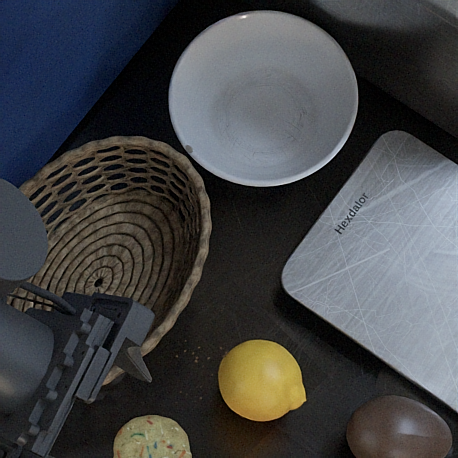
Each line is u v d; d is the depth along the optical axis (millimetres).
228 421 881
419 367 869
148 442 869
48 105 876
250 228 925
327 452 871
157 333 834
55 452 880
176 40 975
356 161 937
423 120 945
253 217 927
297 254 898
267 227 924
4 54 765
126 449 868
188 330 903
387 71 915
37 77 830
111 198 931
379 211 905
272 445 874
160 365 896
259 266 915
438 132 941
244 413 841
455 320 878
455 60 825
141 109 958
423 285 887
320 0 884
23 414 598
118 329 603
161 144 876
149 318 612
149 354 899
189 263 888
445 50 822
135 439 870
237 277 913
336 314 883
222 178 938
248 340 898
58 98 884
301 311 903
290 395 836
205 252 851
